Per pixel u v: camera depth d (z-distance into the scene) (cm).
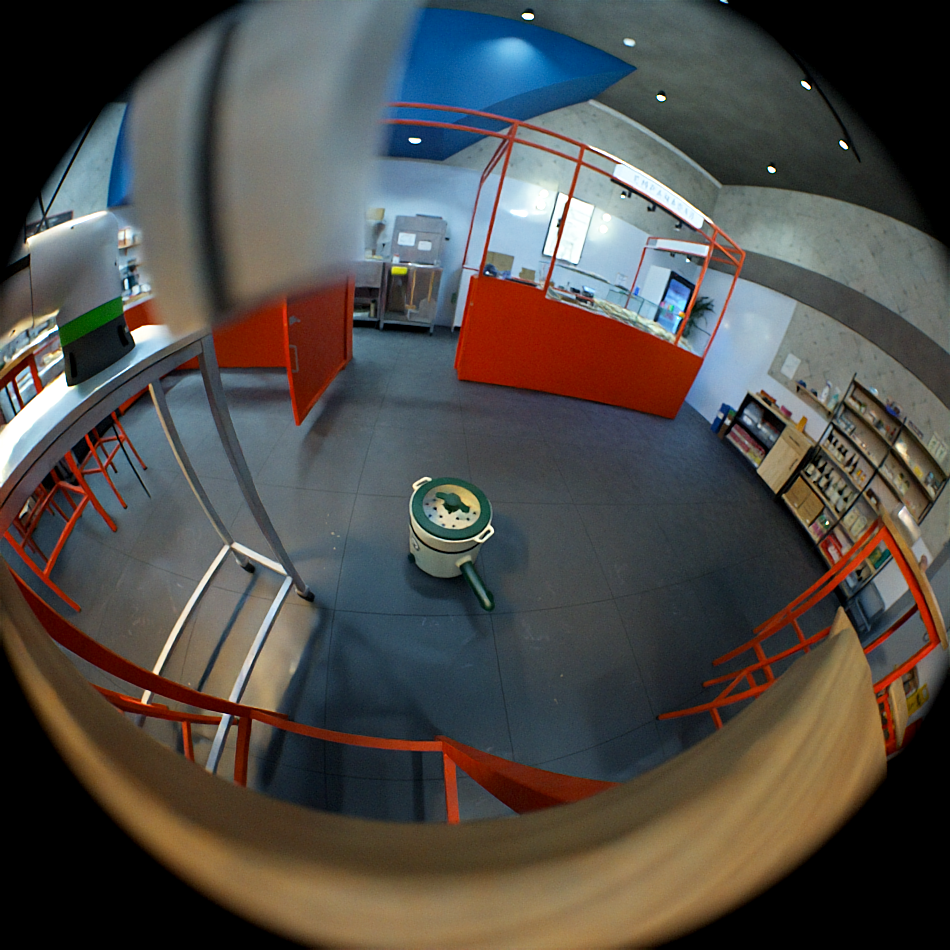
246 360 206.3
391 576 106.7
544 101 157.3
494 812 44.4
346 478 140.9
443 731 65.6
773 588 128.2
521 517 146.1
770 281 220.1
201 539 88.8
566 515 153.3
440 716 69.5
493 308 219.1
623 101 153.0
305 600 88.6
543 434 214.3
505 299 215.0
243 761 26.1
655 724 69.2
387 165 239.0
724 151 148.3
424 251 290.5
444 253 335.8
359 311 339.0
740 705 68.4
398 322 331.9
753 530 177.0
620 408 296.5
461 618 99.4
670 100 109.8
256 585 85.4
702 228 303.9
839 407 142.0
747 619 108.7
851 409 132.6
